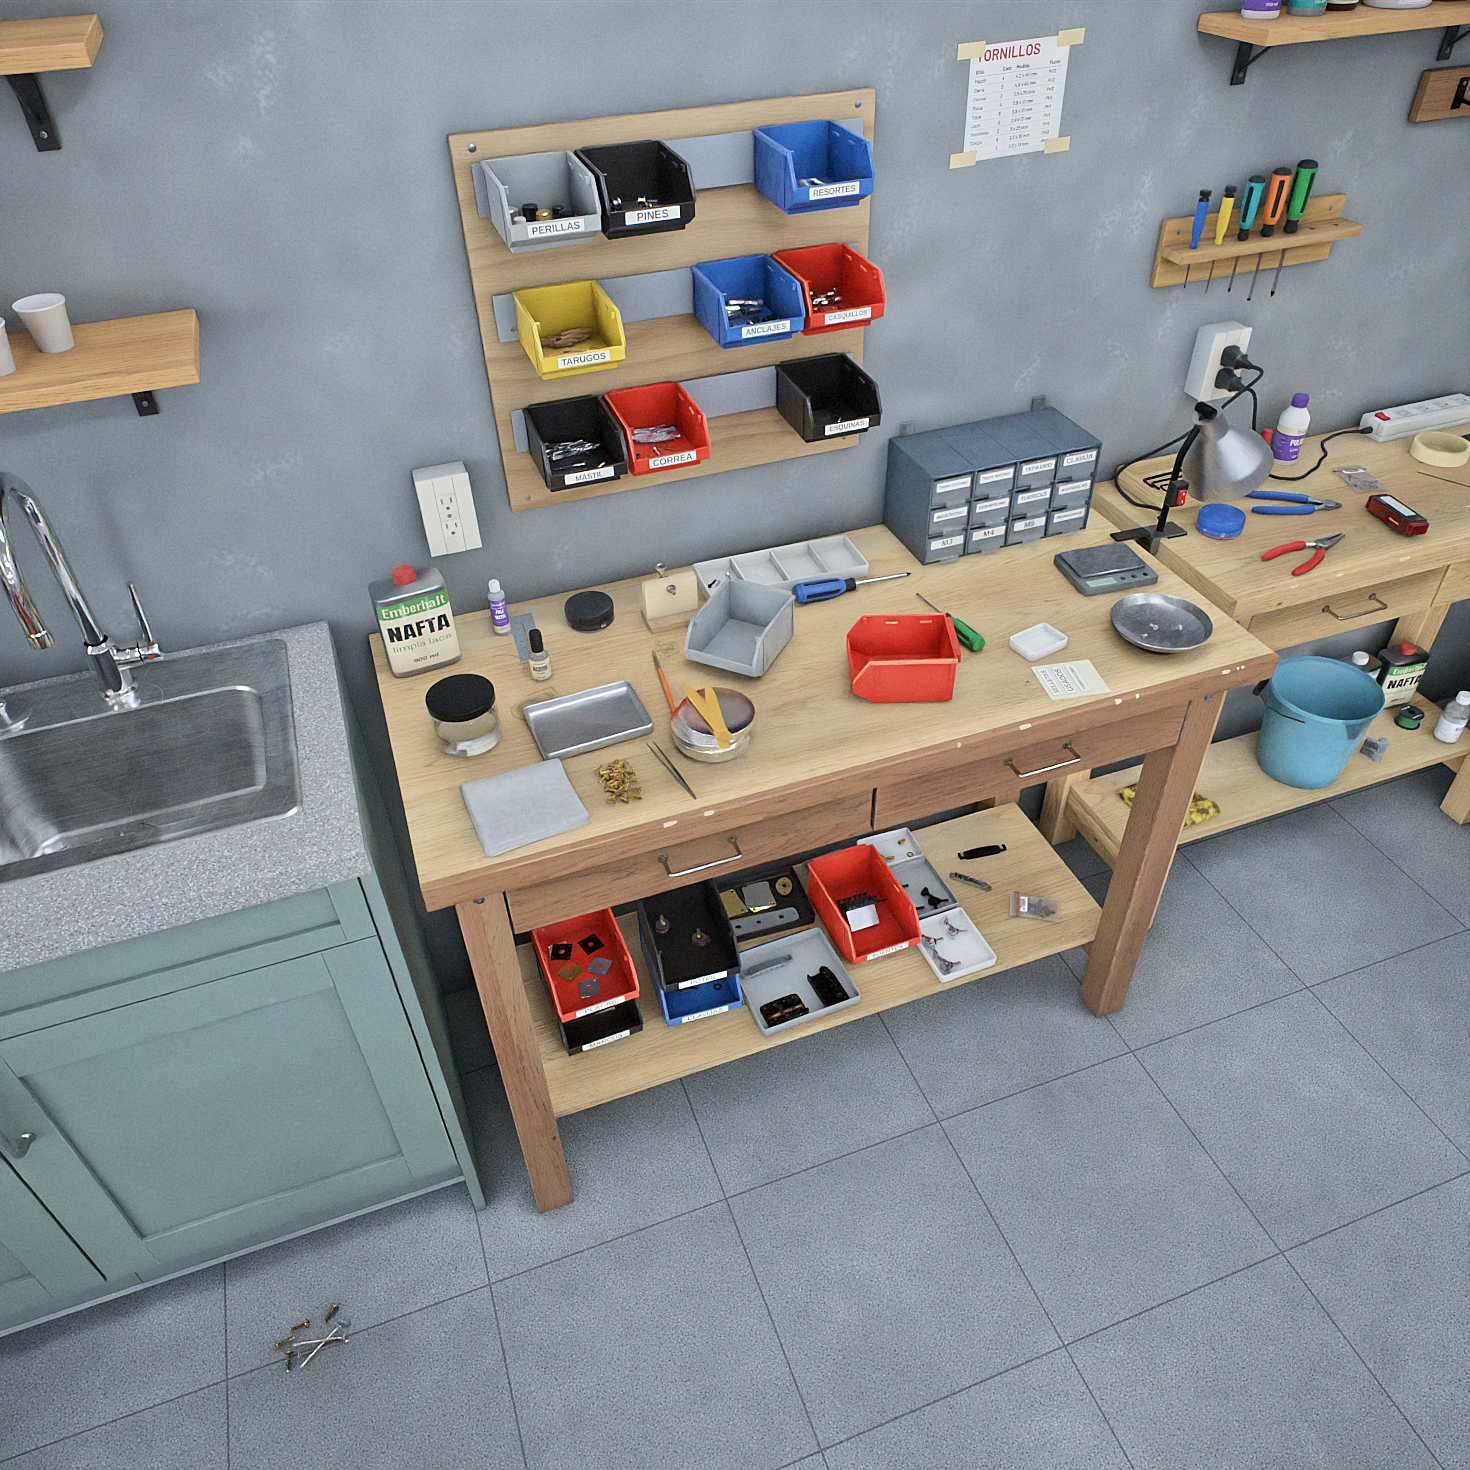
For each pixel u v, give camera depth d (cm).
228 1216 168.0
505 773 143.5
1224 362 188.2
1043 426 182.4
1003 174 160.7
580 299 147.9
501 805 139.7
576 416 157.5
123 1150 152.9
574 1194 191.9
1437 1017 214.1
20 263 126.9
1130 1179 191.3
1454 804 252.2
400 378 148.9
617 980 191.2
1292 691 241.5
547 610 173.4
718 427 167.4
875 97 148.2
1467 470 201.3
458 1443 163.6
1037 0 147.8
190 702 153.1
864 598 173.6
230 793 162.5
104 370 121.3
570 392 156.3
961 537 179.2
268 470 150.2
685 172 132.3
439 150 134.5
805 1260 182.3
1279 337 196.2
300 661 158.2
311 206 133.4
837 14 140.5
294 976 143.4
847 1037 214.3
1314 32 148.5
